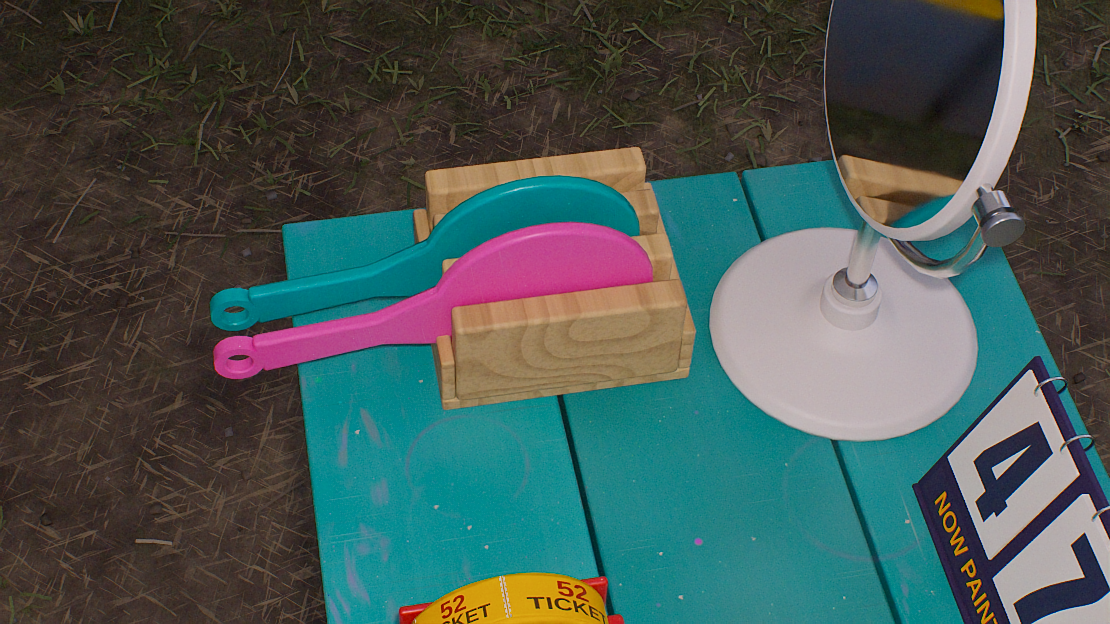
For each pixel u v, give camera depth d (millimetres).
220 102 2129
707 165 2087
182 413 1825
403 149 2087
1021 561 821
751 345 957
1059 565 796
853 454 927
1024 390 835
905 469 922
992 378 964
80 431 1806
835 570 880
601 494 905
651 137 2115
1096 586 772
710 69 2190
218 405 1833
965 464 872
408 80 2165
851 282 936
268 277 1950
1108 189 2083
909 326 965
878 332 955
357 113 2124
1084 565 781
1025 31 719
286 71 2169
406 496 901
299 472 1782
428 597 863
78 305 1915
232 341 892
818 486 913
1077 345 1925
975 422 872
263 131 2099
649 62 2202
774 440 931
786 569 880
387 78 2166
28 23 2210
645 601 865
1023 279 1986
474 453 919
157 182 2033
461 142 2098
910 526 899
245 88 2146
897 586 876
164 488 1764
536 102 2148
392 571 871
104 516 1740
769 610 864
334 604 858
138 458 1787
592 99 2154
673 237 1024
